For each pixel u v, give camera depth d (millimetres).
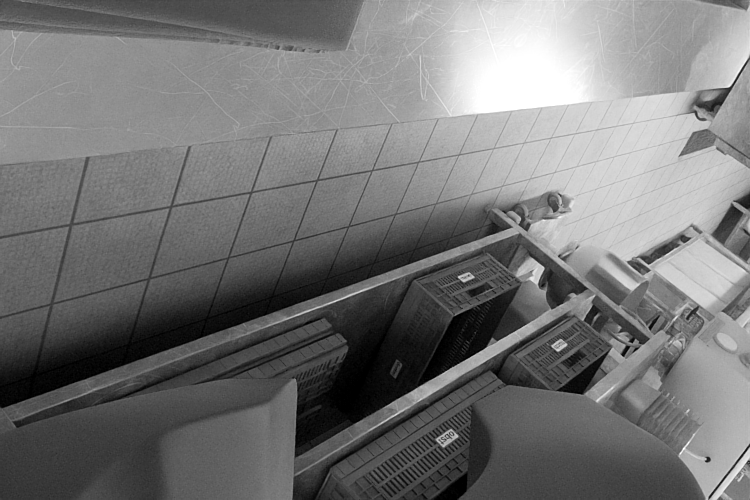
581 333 2490
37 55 253
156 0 262
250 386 117
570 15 537
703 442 2803
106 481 73
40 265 1421
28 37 247
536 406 112
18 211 1318
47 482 69
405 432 1803
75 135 282
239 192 1738
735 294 5792
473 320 2702
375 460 1694
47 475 70
